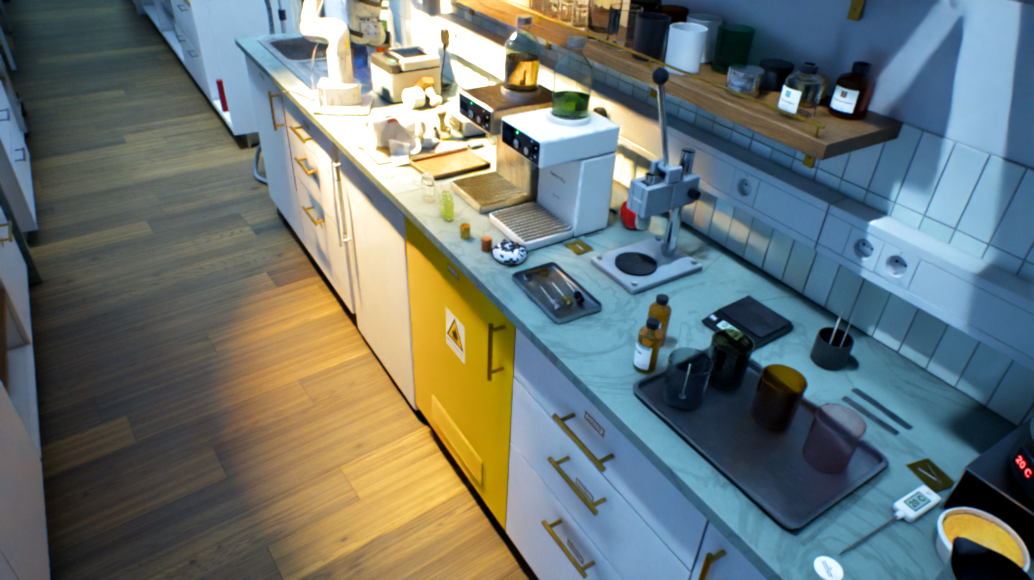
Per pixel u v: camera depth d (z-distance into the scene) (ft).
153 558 6.355
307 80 8.701
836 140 3.827
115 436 7.562
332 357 8.832
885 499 3.543
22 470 6.011
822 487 3.581
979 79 3.727
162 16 19.491
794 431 3.911
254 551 6.463
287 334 9.181
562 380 4.619
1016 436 3.509
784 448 3.798
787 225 4.786
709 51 4.962
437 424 7.187
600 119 5.377
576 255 5.435
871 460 3.753
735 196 5.114
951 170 3.950
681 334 4.636
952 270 3.893
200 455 7.394
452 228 5.707
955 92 3.848
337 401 8.171
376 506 6.948
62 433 7.564
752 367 4.343
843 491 3.499
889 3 4.020
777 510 3.445
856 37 4.245
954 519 3.316
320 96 7.747
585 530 4.948
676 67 4.602
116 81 17.279
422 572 6.360
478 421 6.189
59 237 10.966
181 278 10.163
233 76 13.335
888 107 4.195
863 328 4.734
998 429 4.010
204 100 16.433
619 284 5.094
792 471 3.662
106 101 16.083
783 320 4.691
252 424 7.803
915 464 3.744
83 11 22.942
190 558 6.372
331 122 7.563
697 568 3.870
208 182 12.824
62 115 15.242
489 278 5.102
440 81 8.935
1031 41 3.478
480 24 7.972
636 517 4.287
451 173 6.521
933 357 4.356
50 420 7.715
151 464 7.263
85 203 11.937
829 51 4.422
